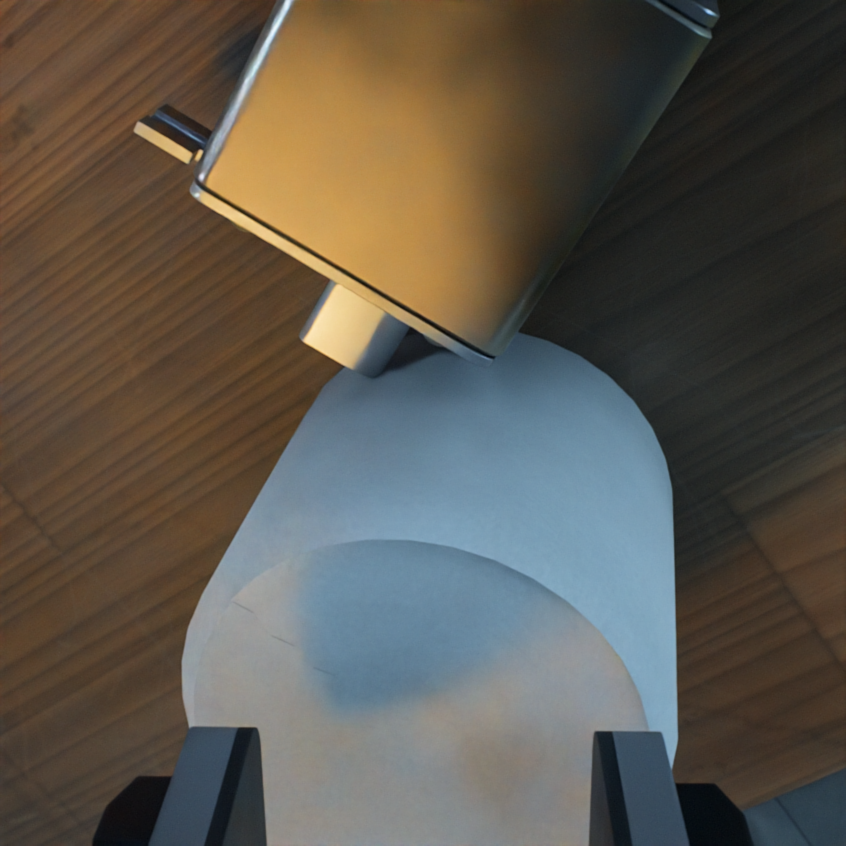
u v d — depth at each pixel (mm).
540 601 148
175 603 230
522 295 164
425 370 183
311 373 207
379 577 149
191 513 222
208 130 183
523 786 158
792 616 210
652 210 187
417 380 181
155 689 238
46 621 236
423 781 162
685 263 190
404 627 151
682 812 130
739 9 174
